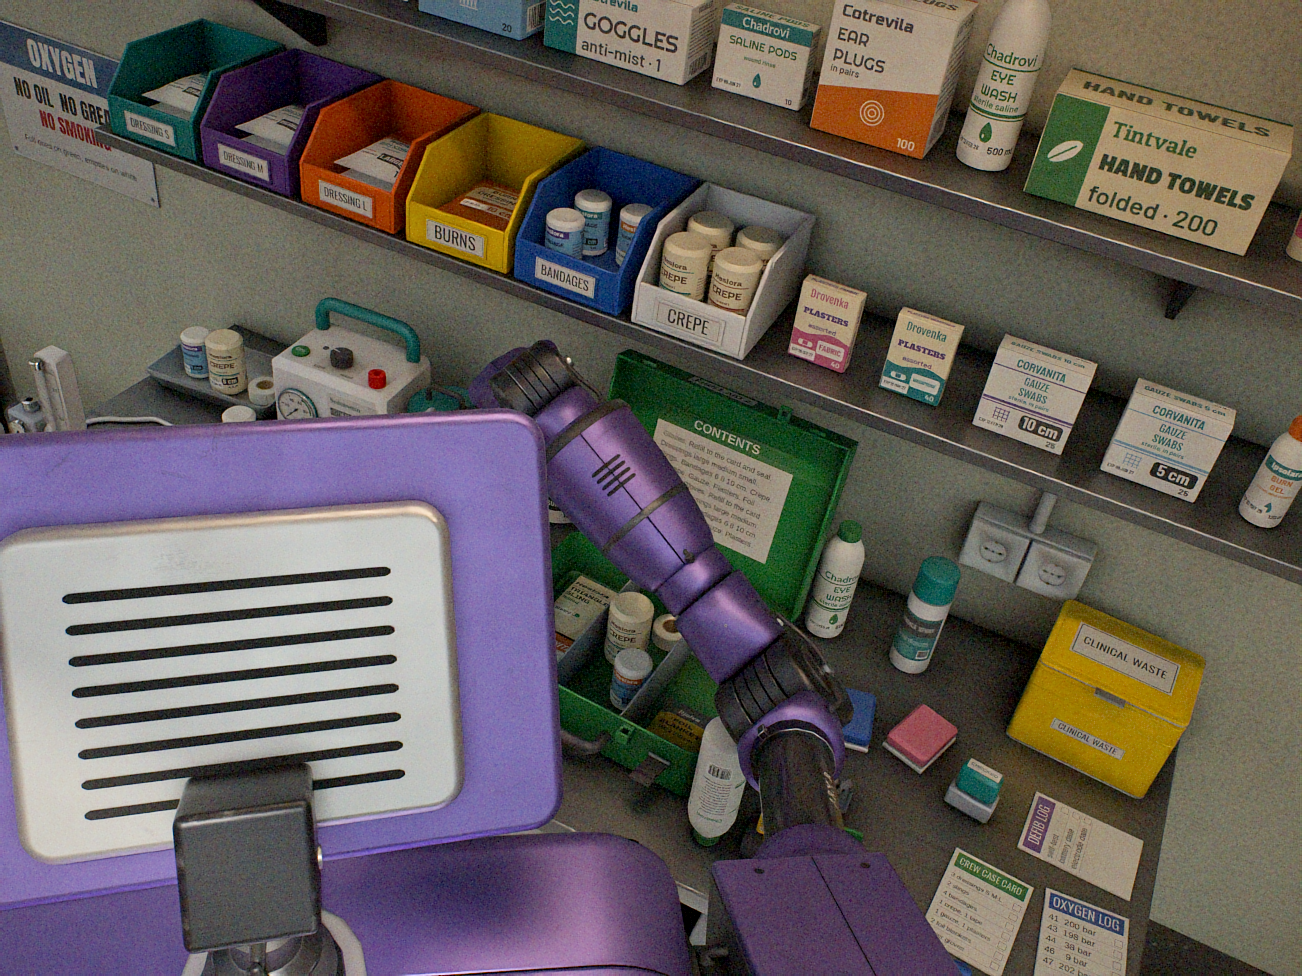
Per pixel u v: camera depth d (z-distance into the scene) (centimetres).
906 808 158.0
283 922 56.3
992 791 153.6
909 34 126.4
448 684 63.5
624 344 189.2
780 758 113.3
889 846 152.9
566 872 74.4
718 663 130.2
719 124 135.4
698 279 153.0
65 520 59.5
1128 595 173.3
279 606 60.5
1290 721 172.6
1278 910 192.2
